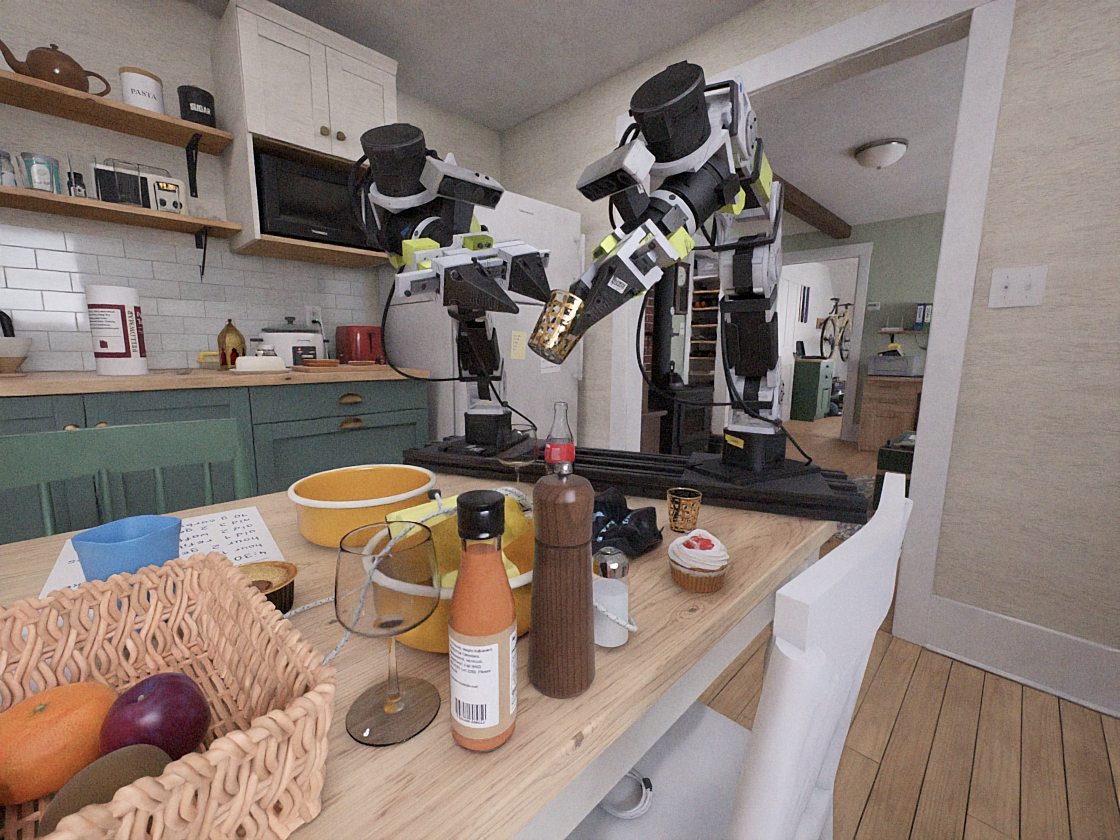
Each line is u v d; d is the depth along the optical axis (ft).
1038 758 3.940
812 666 0.834
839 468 13.296
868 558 1.069
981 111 4.618
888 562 1.203
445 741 1.058
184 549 2.021
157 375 5.085
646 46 6.822
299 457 5.782
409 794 0.934
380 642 1.406
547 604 1.164
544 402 7.845
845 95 8.113
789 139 9.818
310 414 5.791
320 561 1.926
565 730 1.091
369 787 0.949
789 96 6.148
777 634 0.902
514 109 8.656
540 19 6.281
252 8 5.400
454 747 1.043
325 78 6.009
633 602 1.637
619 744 1.454
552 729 1.093
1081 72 4.204
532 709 1.153
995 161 4.628
